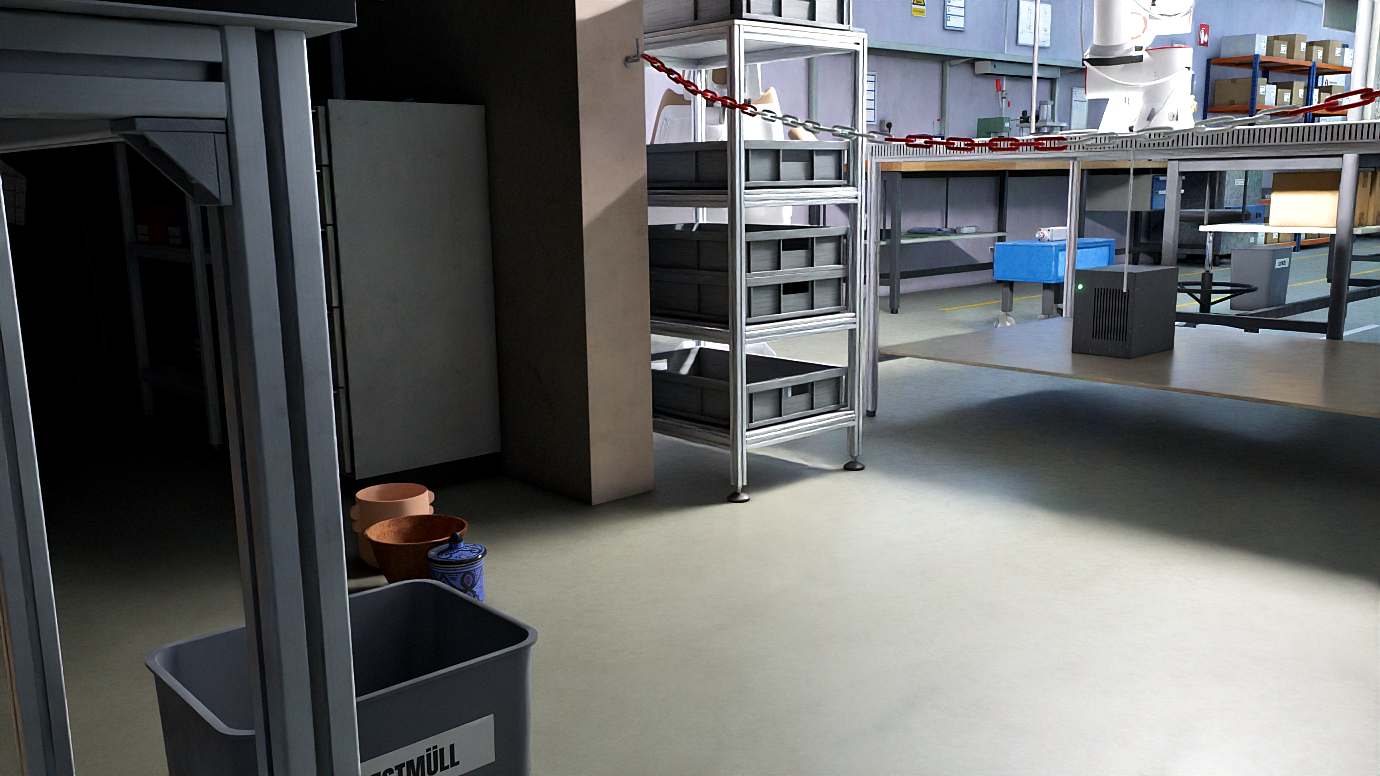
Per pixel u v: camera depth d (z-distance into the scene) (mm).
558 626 2087
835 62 7150
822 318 2998
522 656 1114
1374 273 8809
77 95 466
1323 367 3363
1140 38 3271
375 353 2859
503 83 2903
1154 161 8510
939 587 2257
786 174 2877
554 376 2910
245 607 576
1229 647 1957
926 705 1756
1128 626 2052
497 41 2897
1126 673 1860
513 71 2862
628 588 2275
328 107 2700
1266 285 6503
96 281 4290
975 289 8098
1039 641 1991
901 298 7581
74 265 4428
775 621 2095
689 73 3685
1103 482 3005
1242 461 3202
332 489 562
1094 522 2663
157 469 3294
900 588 2254
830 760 1595
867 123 7411
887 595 2217
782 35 2778
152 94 485
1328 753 1601
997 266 5506
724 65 3331
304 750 570
